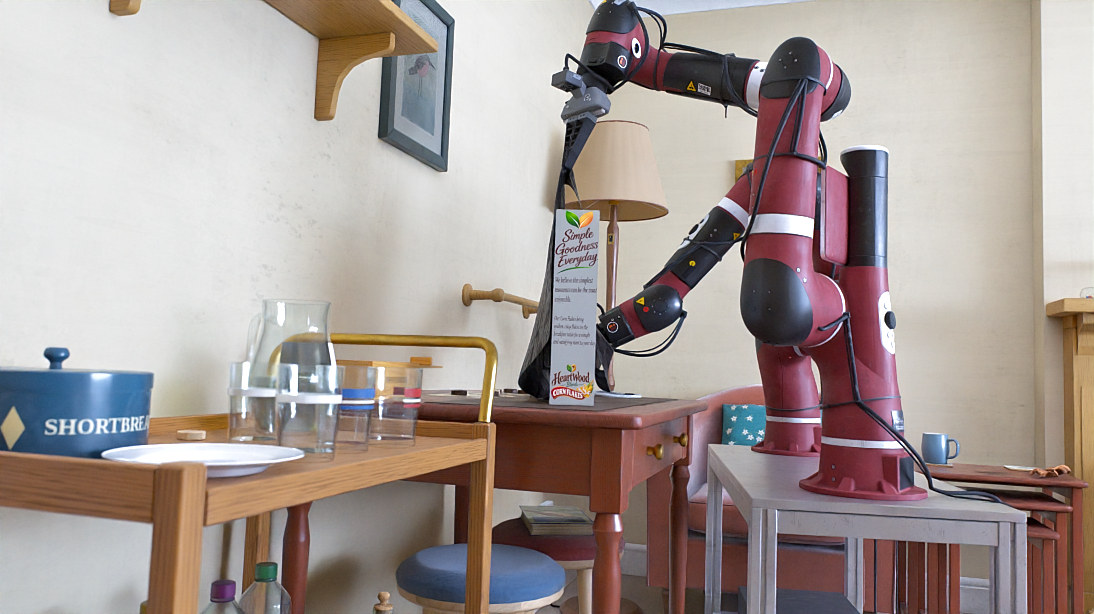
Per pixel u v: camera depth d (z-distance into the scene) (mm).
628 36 1595
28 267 956
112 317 1072
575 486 1215
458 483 1272
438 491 2017
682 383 3251
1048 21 2842
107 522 1068
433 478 1285
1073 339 2647
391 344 1276
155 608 589
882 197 1451
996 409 2908
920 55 3084
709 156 3293
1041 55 2841
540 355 1581
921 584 2566
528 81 2615
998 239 2952
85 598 1037
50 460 635
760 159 1363
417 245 1895
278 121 1399
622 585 3079
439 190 2003
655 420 1255
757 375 3166
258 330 1355
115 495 613
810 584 2394
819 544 2391
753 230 1357
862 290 1435
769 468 1753
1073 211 2771
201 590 1235
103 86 1054
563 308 1335
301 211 1465
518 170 2536
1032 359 2887
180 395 1189
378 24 1434
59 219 995
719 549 2261
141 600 1124
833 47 3182
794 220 1326
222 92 1266
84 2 1026
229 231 1285
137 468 609
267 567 1153
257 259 1350
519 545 1634
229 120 1282
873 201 1445
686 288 1915
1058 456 2724
